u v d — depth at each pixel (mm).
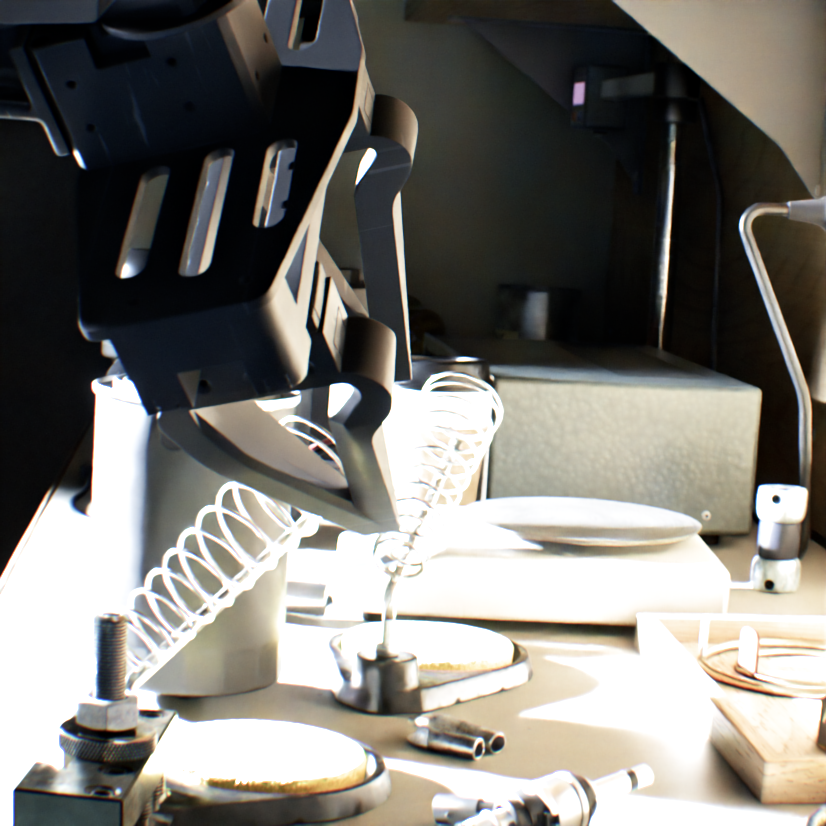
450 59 1904
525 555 911
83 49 431
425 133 1904
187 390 412
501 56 1912
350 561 942
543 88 1777
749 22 1215
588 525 952
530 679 825
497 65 1912
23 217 1847
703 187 1568
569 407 1126
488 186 1915
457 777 681
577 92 1748
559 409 1125
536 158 1921
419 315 1788
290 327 409
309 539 1095
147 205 1865
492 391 834
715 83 1214
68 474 1238
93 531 743
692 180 1608
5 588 910
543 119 1921
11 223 1845
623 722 767
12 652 794
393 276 528
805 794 673
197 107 441
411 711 757
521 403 1120
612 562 910
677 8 1208
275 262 405
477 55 1908
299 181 426
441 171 1907
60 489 1183
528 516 966
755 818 655
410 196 1904
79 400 1862
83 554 1002
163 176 1866
